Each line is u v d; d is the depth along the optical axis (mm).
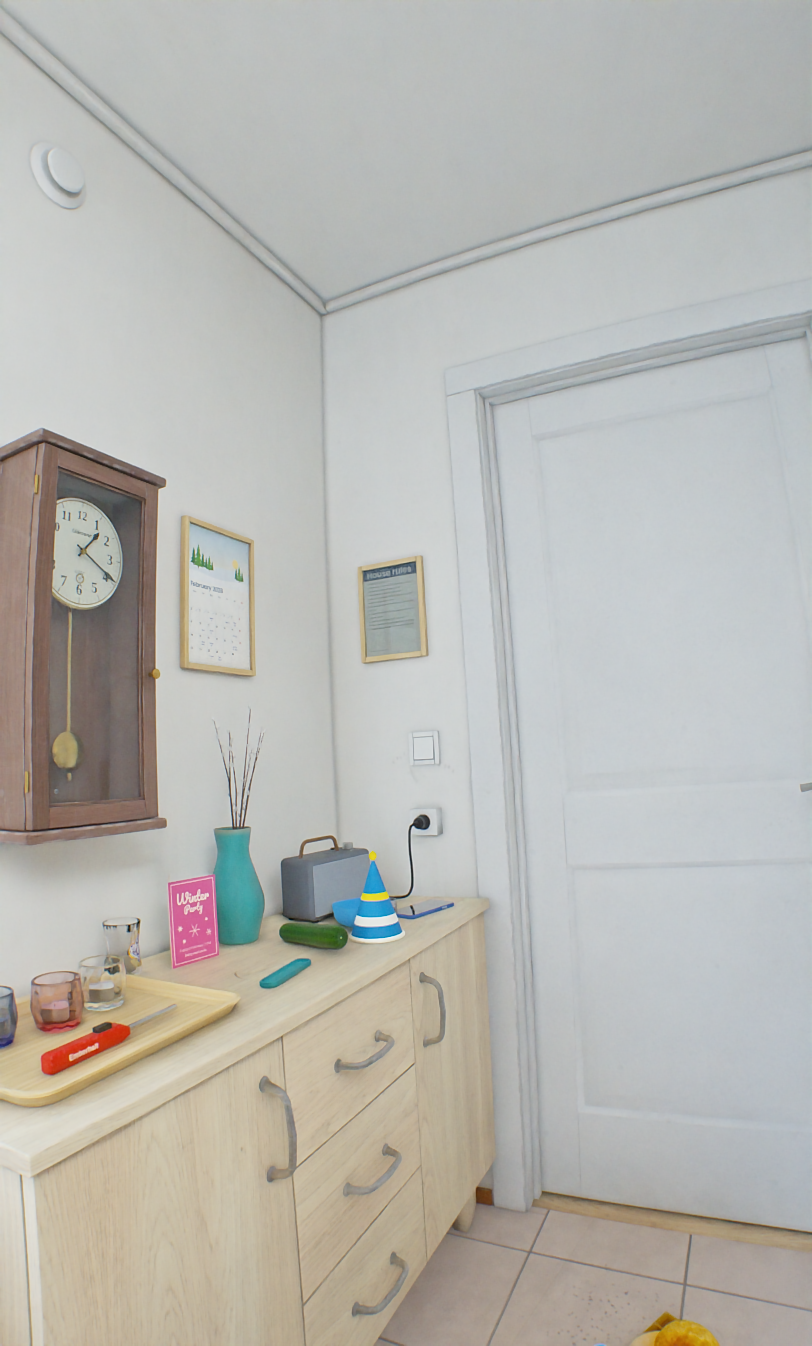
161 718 1331
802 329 1504
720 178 1548
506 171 1551
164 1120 693
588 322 1694
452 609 1775
